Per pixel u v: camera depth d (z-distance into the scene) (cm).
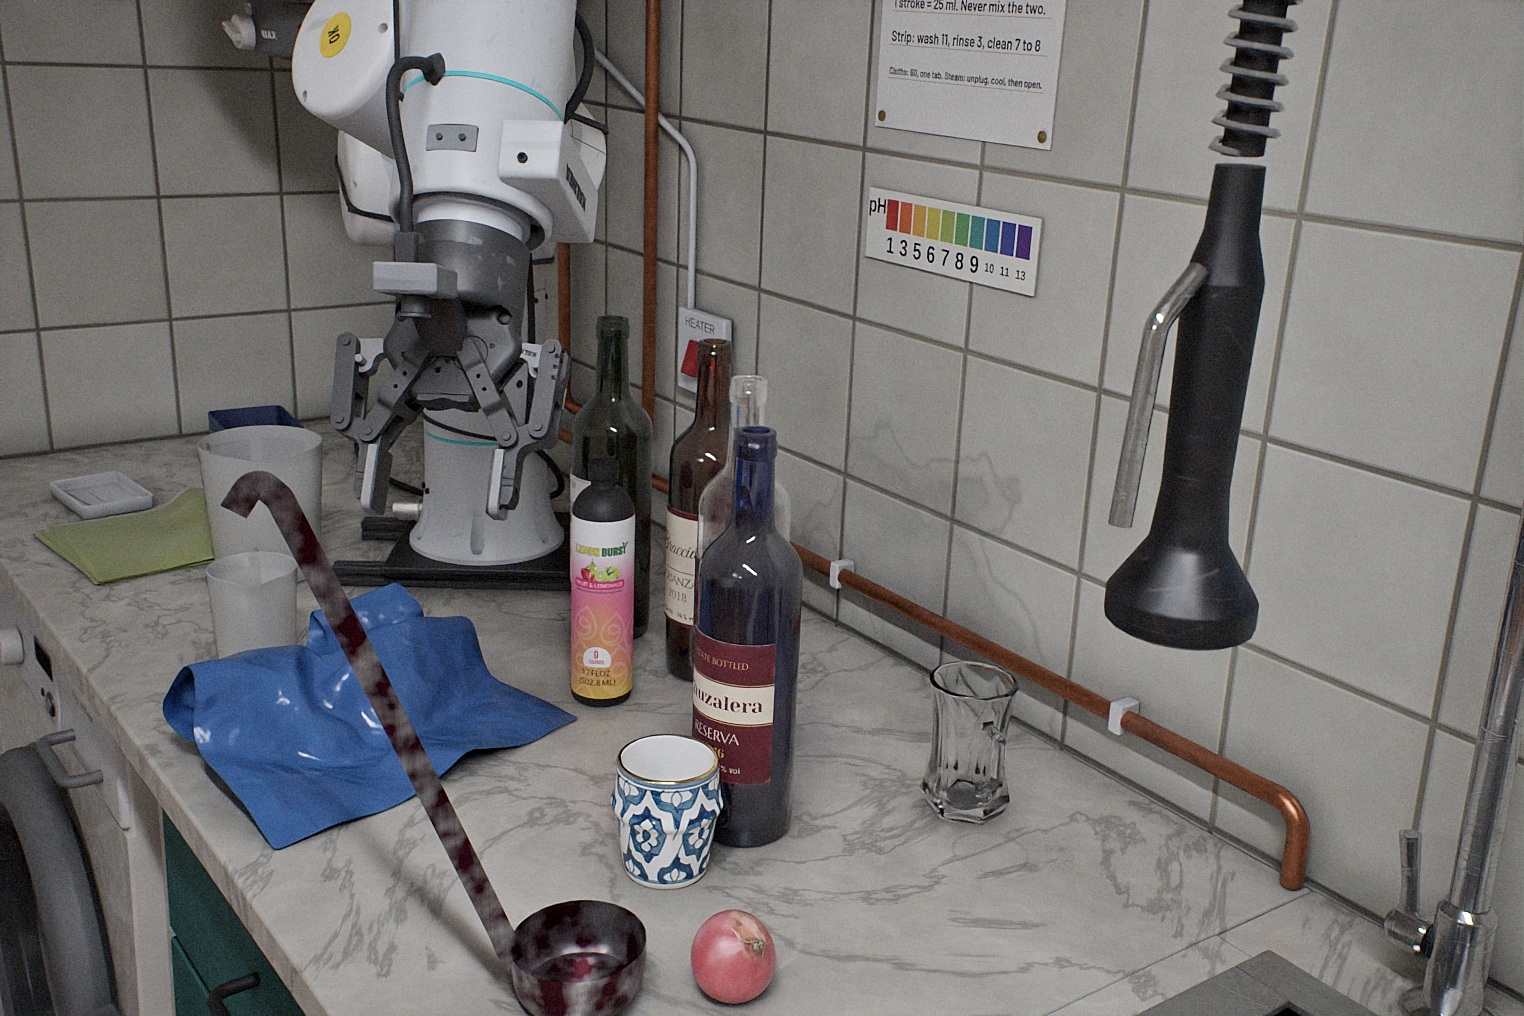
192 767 121.0
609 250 176.8
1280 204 104.9
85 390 195.0
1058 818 118.2
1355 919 107.7
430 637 130.6
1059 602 127.0
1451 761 101.4
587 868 109.0
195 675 116.4
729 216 156.6
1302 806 111.1
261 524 152.0
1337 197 101.6
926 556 139.7
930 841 114.2
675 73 160.5
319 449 155.3
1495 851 93.3
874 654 145.4
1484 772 92.0
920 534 139.9
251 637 135.2
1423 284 97.8
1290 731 110.8
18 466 188.9
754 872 109.3
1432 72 95.5
